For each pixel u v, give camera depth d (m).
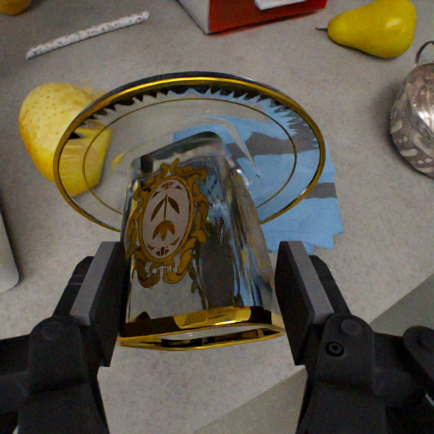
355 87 0.326
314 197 0.259
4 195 0.262
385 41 0.308
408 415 0.071
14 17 0.364
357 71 0.337
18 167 0.274
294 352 0.091
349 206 0.268
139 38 0.346
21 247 0.245
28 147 0.231
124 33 0.350
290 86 0.321
